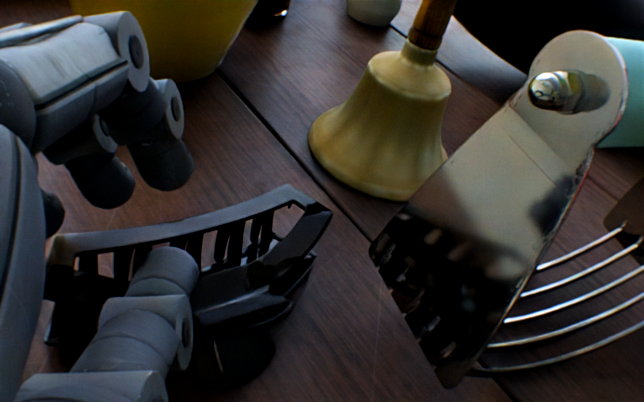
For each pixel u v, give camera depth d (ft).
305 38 1.350
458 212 0.603
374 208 0.936
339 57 1.318
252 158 0.956
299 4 1.496
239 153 0.957
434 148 0.982
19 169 0.217
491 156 0.570
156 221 0.797
